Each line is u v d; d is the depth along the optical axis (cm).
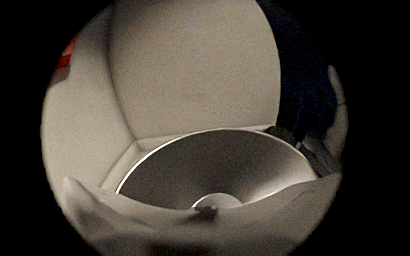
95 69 11.4
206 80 21.8
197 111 26.9
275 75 17.0
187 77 21.6
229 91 22.8
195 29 13.2
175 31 13.5
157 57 18.2
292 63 103.9
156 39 14.7
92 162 13.3
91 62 8.3
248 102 23.7
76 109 8.3
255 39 12.0
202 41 15.5
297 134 120.8
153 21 10.1
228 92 23.0
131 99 25.4
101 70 14.2
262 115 25.3
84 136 11.7
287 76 157.5
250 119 26.6
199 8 7.6
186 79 22.0
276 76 17.1
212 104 25.4
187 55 18.1
